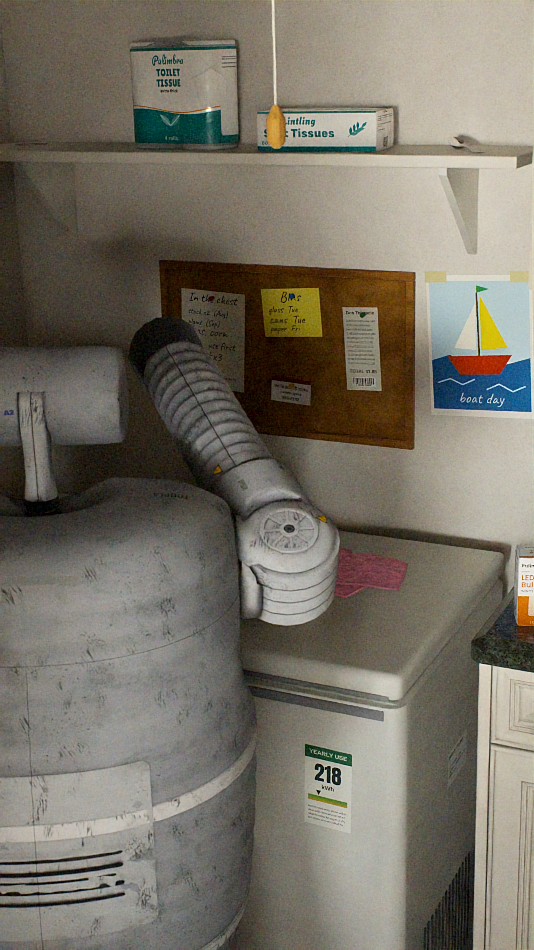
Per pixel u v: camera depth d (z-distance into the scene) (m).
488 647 2.152
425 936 2.450
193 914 1.572
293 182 2.727
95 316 3.021
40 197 2.855
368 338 2.741
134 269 2.944
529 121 2.492
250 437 1.767
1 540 1.447
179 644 1.474
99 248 2.967
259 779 2.351
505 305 2.608
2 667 1.417
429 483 2.786
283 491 1.676
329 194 2.701
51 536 1.453
